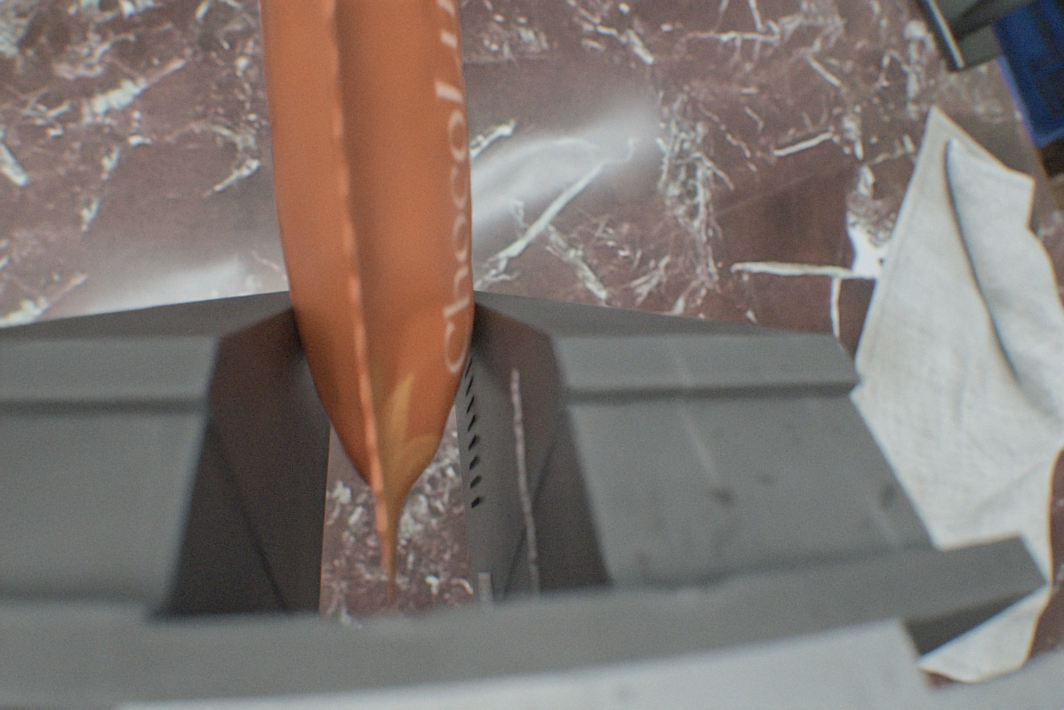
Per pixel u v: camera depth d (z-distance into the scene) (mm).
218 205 259
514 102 302
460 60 70
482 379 84
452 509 278
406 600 269
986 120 407
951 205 385
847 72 369
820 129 357
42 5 241
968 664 360
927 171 380
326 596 259
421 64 57
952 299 374
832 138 359
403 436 60
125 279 246
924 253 373
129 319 54
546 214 302
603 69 318
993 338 382
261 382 55
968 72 406
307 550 82
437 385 67
